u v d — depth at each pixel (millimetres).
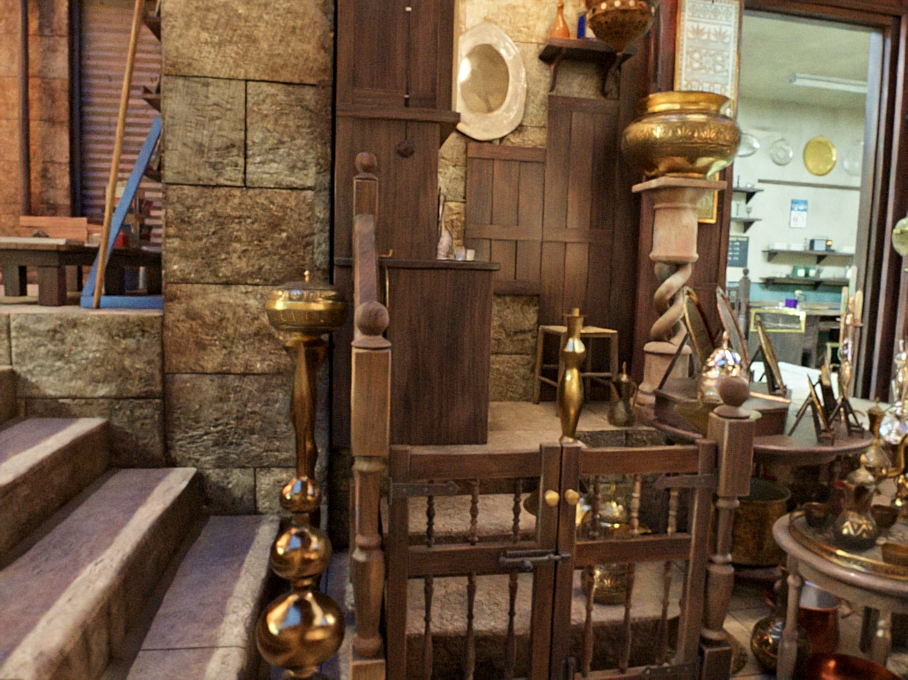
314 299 1760
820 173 6969
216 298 2252
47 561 1523
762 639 1752
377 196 2108
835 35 4891
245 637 1575
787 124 6848
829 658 1649
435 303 2283
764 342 2215
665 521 2499
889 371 3459
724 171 3158
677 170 2650
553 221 3131
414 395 2307
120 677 1378
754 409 2007
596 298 3213
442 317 2293
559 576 1470
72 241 2525
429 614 1437
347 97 2146
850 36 4892
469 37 2957
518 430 2613
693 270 3179
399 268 2247
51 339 2159
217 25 2149
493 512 2120
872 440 2043
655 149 2602
